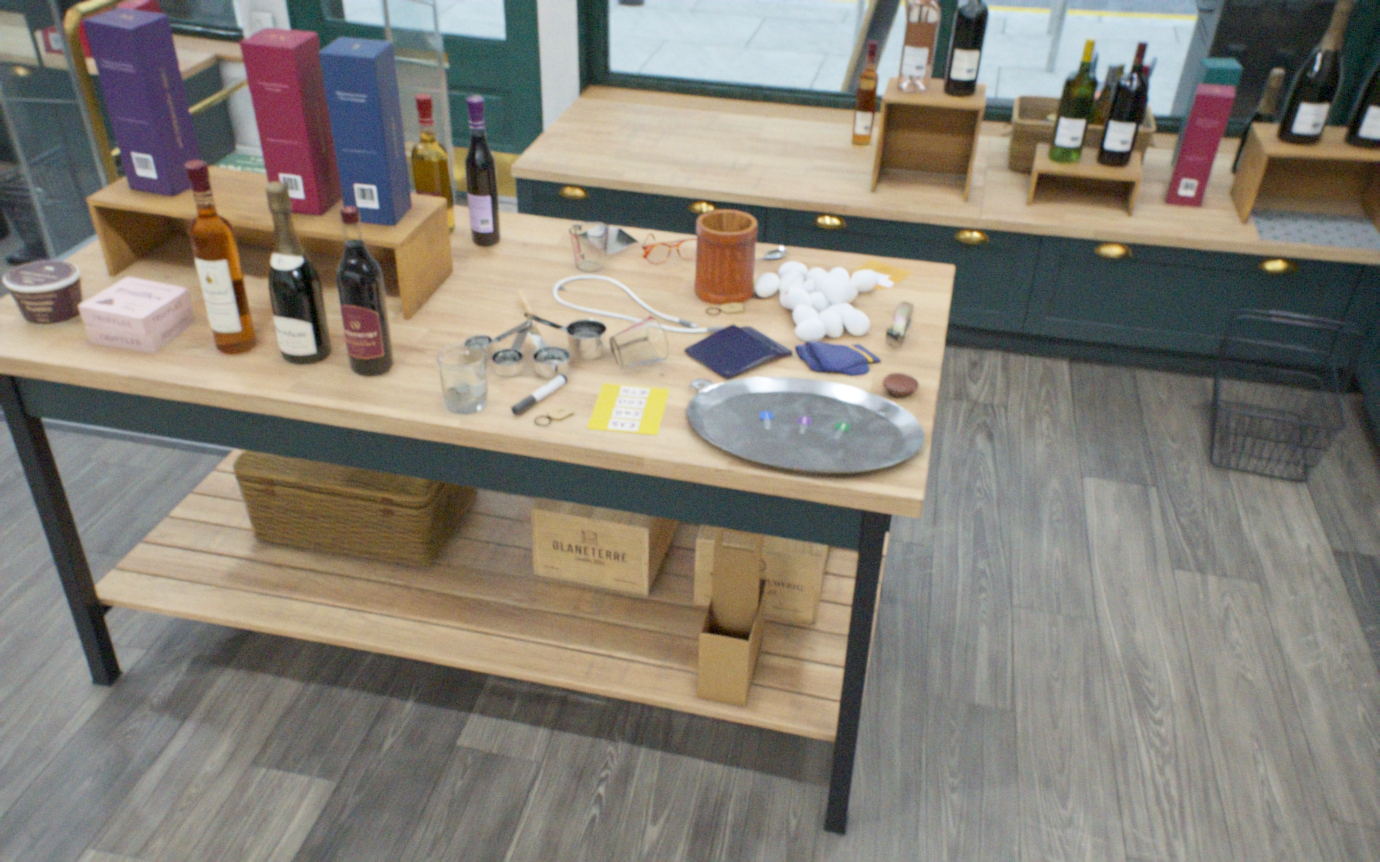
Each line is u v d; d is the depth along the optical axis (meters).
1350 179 3.816
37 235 4.356
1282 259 3.641
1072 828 2.455
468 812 2.449
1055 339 3.990
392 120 2.255
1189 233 3.669
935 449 3.550
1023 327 3.954
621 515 2.613
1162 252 3.711
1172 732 2.672
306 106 2.240
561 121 4.415
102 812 2.453
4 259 4.431
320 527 2.743
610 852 2.376
